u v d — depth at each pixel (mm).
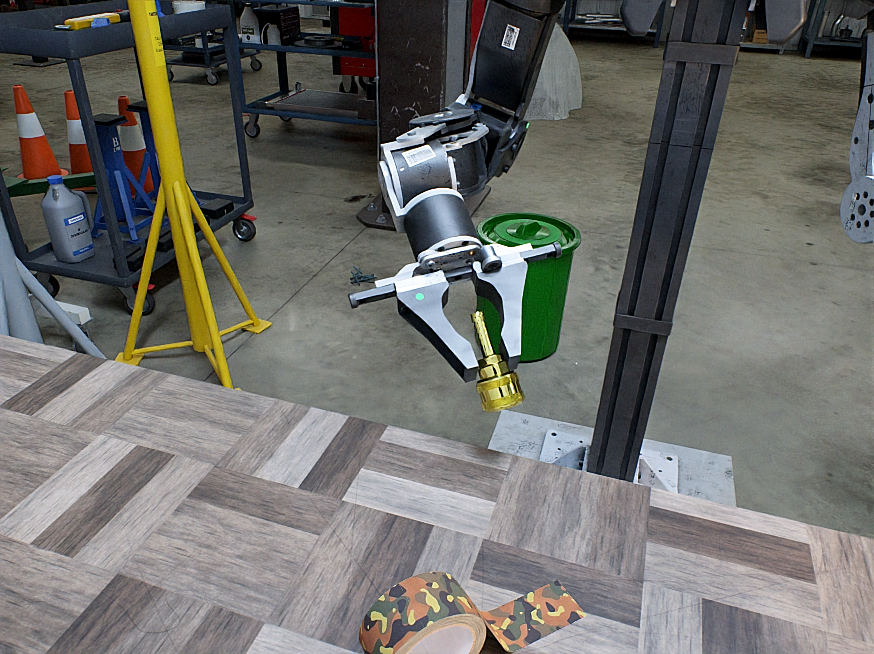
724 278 2665
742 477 1693
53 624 403
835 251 2920
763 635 408
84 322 2029
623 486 514
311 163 3800
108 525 469
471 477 519
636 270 742
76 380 614
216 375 2015
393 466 527
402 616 345
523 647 397
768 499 1629
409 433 562
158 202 1801
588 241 2948
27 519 472
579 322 2339
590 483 516
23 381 611
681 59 618
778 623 415
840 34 7647
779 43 571
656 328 757
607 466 874
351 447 545
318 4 3426
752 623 415
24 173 3409
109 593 422
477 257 563
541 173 3748
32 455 528
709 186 3626
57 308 1437
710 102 638
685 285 2604
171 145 1712
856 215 603
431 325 514
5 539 456
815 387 2038
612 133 4521
